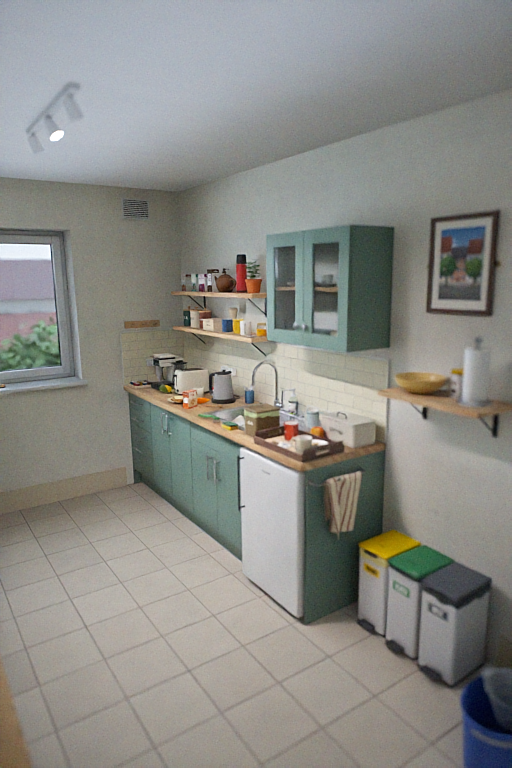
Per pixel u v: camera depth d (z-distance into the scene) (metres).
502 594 2.484
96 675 2.517
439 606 2.396
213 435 3.468
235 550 3.551
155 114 2.450
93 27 1.594
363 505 2.958
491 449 2.438
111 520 4.127
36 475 4.379
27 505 4.365
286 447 2.864
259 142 2.986
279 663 2.580
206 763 2.054
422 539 2.845
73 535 3.894
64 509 4.337
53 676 2.514
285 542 2.852
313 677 2.487
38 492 4.397
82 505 4.408
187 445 3.817
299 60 1.858
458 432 2.574
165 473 4.221
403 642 2.616
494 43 1.740
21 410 4.231
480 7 1.504
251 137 2.876
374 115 2.508
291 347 3.572
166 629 2.840
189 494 3.893
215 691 2.410
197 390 4.114
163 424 4.132
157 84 2.071
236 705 2.333
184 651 2.671
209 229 4.291
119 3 1.457
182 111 2.411
